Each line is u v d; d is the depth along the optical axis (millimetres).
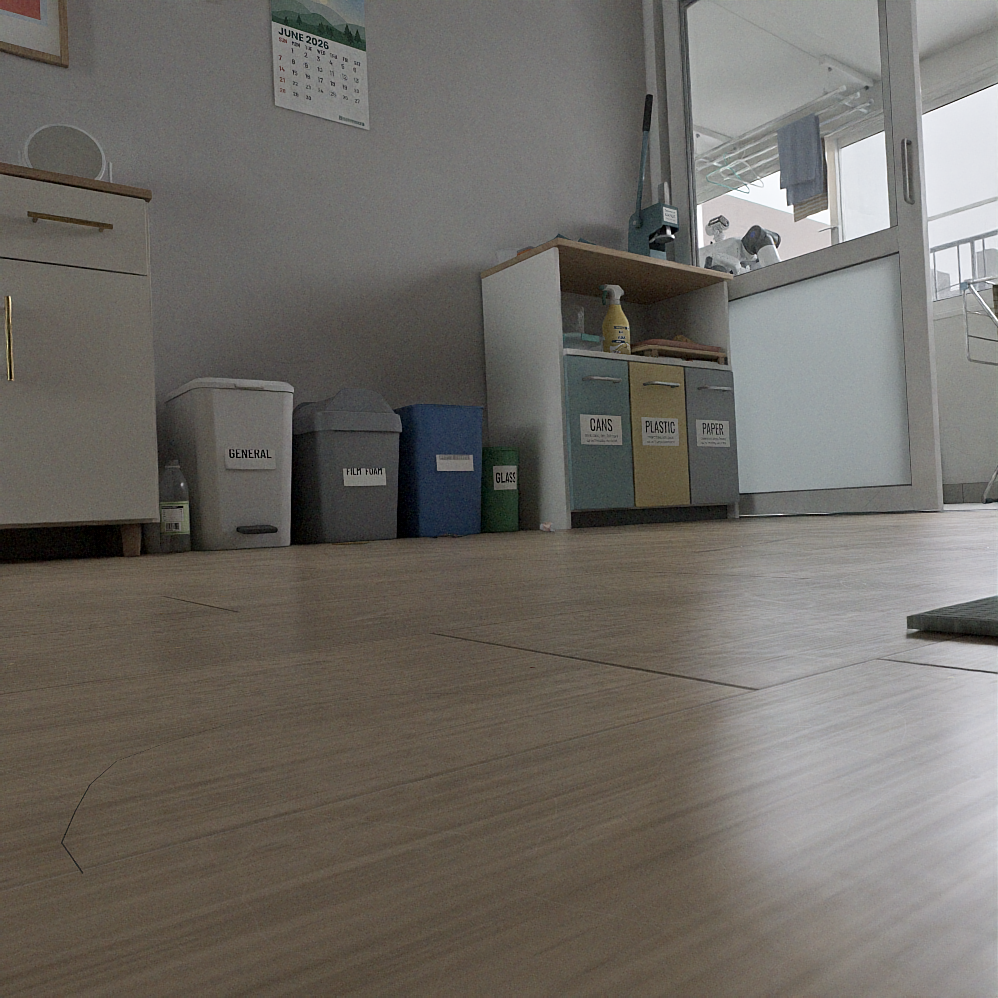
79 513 1654
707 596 507
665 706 235
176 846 148
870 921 111
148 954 111
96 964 109
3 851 149
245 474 1931
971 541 943
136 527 1755
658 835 143
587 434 2472
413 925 115
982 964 100
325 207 2441
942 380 4239
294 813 162
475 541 1715
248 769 192
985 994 94
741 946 106
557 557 999
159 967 107
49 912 124
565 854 137
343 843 146
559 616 444
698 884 124
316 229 2421
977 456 4112
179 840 151
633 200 3215
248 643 396
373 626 437
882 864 128
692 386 2761
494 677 287
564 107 3021
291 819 159
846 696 237
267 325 2321
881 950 104
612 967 103
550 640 363
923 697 231
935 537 1062
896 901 116
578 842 142
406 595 602
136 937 116
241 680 303
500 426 2686
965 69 4110
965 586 498
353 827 153
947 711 215
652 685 263
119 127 2111
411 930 114
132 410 1721
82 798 175
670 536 1504
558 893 123
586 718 225
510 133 2867
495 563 936
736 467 2881
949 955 102
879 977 98
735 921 112
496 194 2820
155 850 147
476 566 898
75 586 868
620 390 2562
